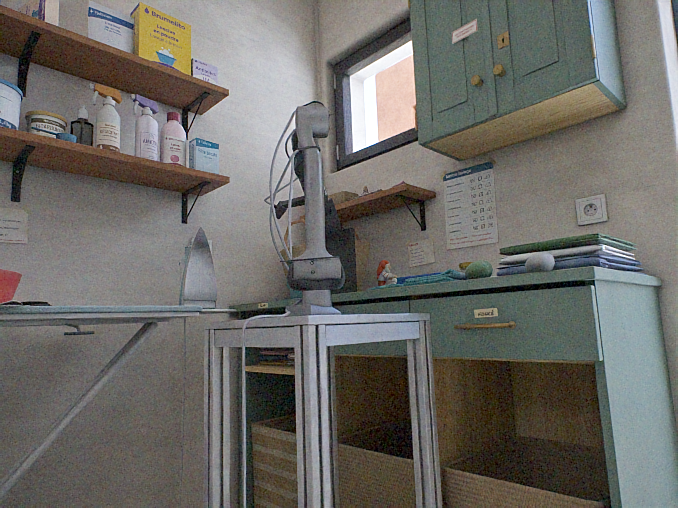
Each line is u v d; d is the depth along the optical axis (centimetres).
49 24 133.1
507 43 135.0
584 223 140.4
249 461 179.4
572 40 121.9
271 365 178.8
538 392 146.7
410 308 121.4
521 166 156.9
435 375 124.3
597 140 140.3
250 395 183.3
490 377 144.1
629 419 95.6
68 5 158.2
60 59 146.8
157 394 162.1
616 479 87.0
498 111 135.7
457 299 111.4
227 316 185.0
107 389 151.2
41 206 144.8
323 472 76.0
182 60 169.9
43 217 144.8
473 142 156.0
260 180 204.9
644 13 133.8
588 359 89.8
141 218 166.0
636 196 131.8
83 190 153.8
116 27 156.0
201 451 170.6
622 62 136.9
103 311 115.3
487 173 165.8
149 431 158.7
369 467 133.5
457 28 148.4
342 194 196.3
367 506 133.3
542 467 138.5
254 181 202.6
